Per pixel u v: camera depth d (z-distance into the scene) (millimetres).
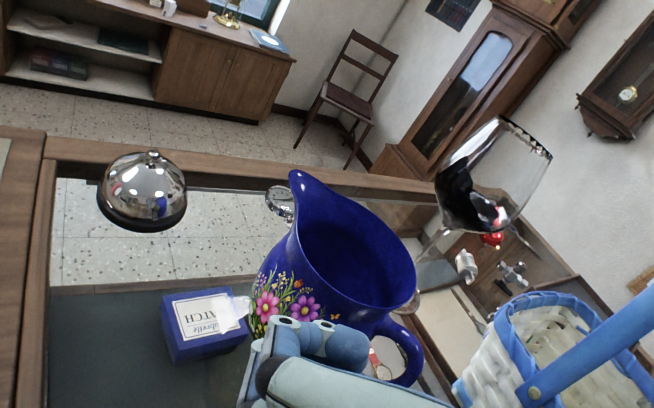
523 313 337
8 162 273
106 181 279
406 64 2580
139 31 1919
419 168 2165
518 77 1748
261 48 2037
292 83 2708
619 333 189
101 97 1845
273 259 234
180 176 316
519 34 1659
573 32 1636
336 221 274
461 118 1924
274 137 2513
